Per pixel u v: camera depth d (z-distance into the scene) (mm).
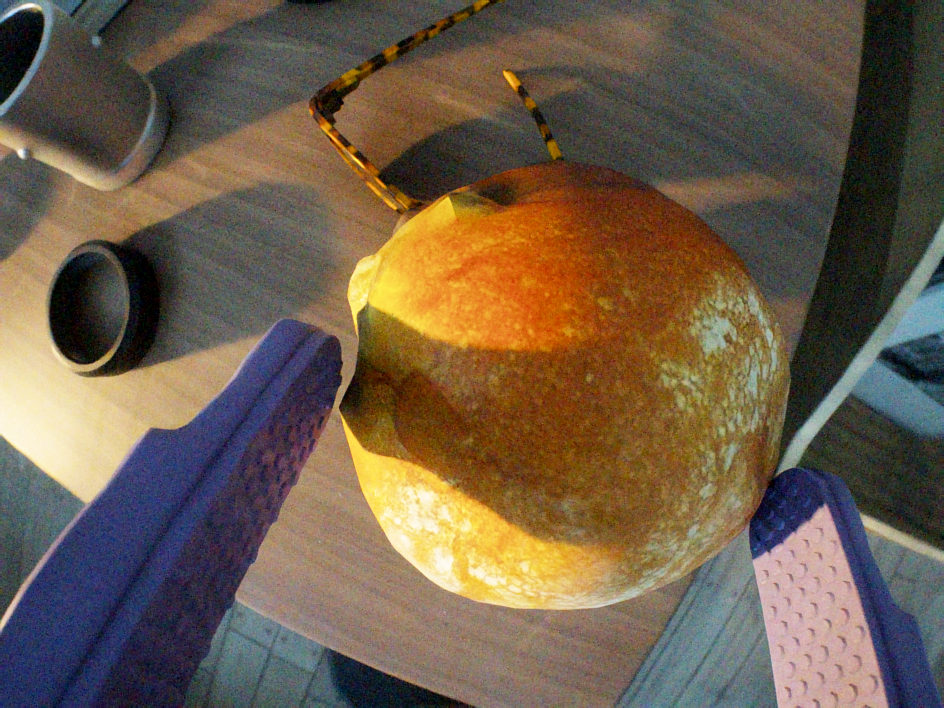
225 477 54
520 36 172
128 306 164
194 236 180
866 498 488
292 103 177
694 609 1059
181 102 179
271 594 180
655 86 170
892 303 257
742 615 1052
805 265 168
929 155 240
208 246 179
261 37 177
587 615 175
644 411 61
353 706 844
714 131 169
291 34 177
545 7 172
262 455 62
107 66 135
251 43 178
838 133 166
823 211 168
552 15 172
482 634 177
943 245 226
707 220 170
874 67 325
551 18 172
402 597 178
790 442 325
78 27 118
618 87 171
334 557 179
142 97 159
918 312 298
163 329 181
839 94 166
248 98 178
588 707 175
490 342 65
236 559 60
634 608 174
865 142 327
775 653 67
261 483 65
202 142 179
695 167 170
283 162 177
